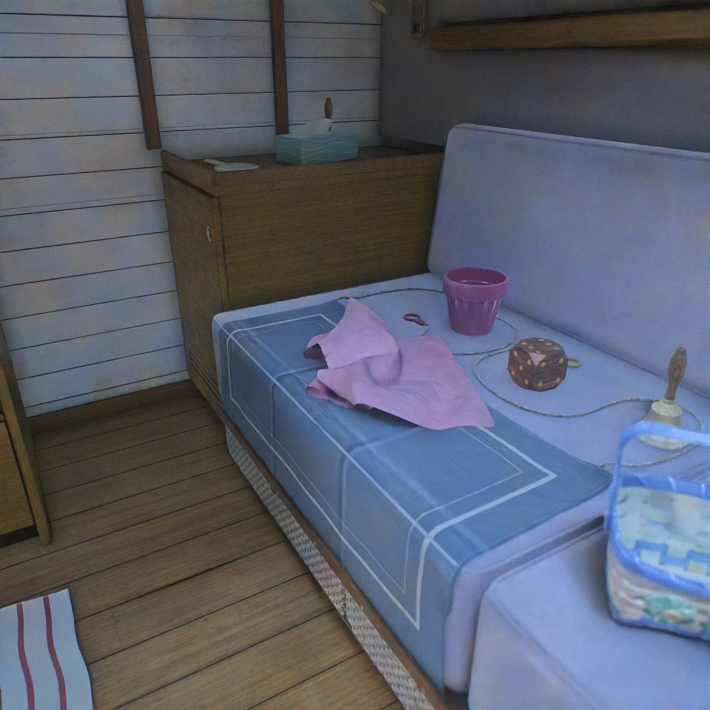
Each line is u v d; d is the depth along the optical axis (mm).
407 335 1370
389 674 1030
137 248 1813
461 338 1355
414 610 863
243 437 1403
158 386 2008
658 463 938
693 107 1147
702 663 627
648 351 1193
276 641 1197
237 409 1435
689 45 1129
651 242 1163
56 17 1505
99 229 1740
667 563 728
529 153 1393
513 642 680
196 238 1587
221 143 1819
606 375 1199
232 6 1694
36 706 1071
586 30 1244
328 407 1087
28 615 1243
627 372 1211
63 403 1878
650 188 1151
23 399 1813
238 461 1591
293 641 1197
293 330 1398
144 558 1397
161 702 1083
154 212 1798
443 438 999
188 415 1959
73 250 1727
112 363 1907
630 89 1248
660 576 586
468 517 826
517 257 1458
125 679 1124
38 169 1609
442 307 1528
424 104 1825
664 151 1131
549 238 1368
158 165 1754
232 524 1499
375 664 1085
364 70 1957
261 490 1462
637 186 1172
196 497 1591
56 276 1730
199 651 1177
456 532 797
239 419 1434
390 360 1102
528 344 1148
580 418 1056
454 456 953
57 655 1160
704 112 1132
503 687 715
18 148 1569
